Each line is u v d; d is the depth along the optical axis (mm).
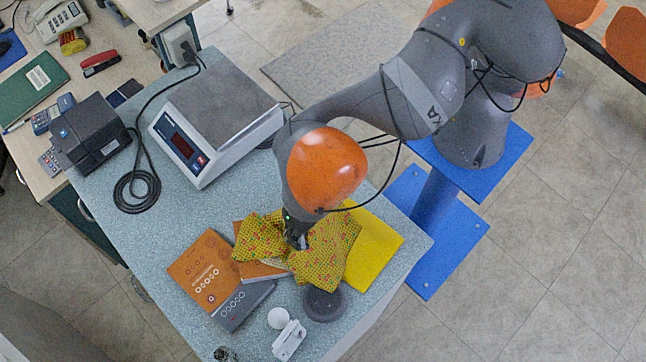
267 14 2744
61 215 1402
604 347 1805
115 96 1466
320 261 1003
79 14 1612
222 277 1015
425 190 1717
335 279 1002
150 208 1121
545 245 2050
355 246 1079
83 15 1616
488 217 2116
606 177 2244
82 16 1616
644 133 2400
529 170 2250
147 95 1296
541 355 1796
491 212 2130
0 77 1519
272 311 959
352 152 702
